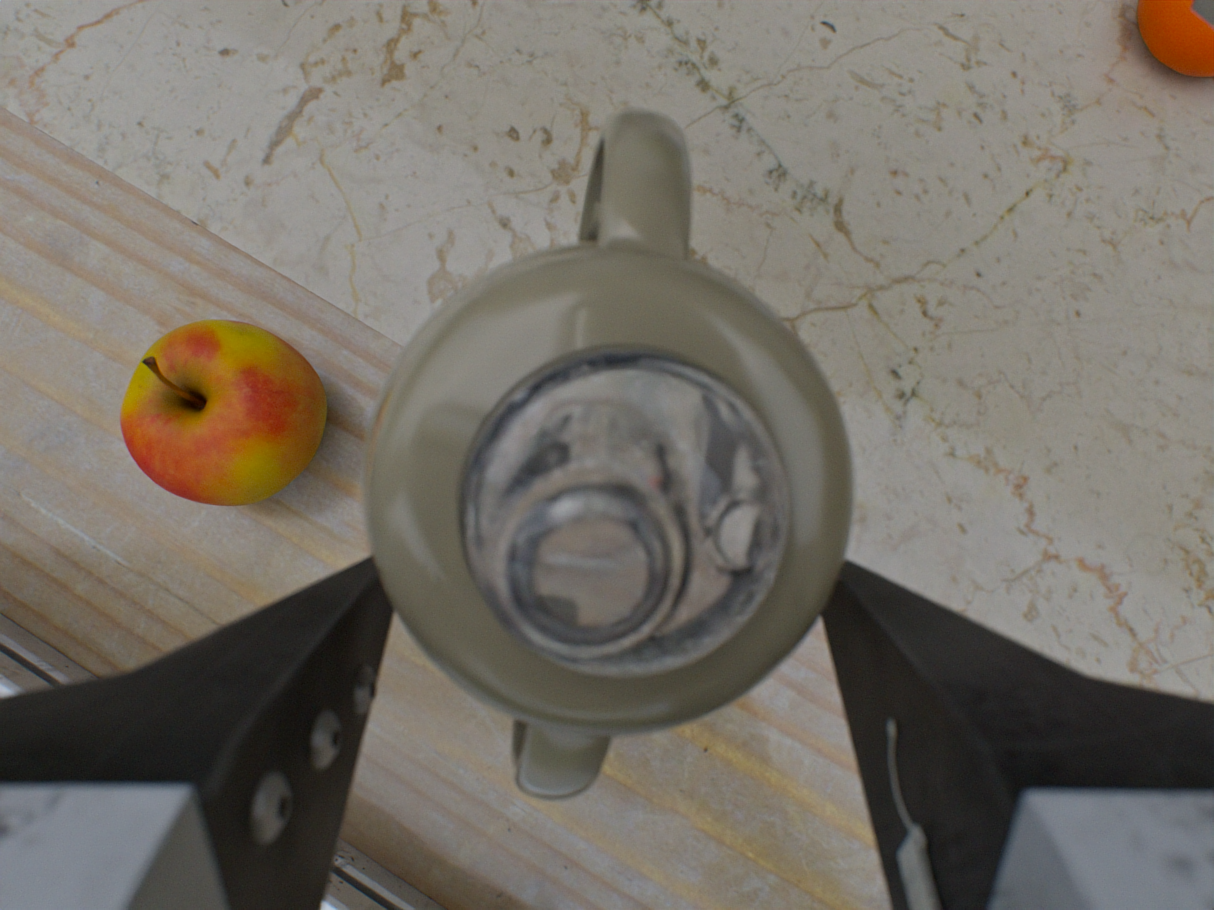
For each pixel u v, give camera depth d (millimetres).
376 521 94
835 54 329
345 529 296
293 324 310
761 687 287
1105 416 303
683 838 278
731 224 316
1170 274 313
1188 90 326
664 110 324
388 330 308
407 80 326
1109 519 297
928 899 81
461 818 279
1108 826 61
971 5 333
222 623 290
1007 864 66
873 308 310
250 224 316
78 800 63
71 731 73
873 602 104
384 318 309
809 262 314
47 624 290
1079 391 305
